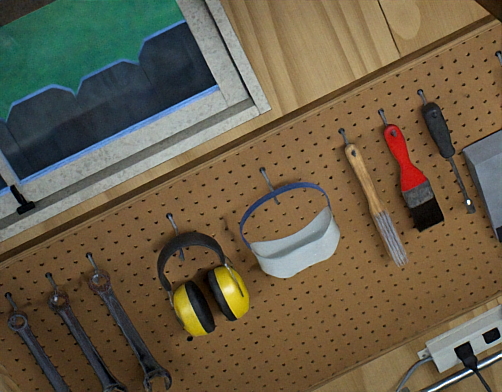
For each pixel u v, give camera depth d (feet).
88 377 5.673
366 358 6.055
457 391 6.421
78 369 5.638
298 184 5.327
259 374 5.927
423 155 5.618
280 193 5.277
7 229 5.316
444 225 5.825
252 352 5.857
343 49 5.360
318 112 5.371
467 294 6.048
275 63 5.303
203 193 5.402
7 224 5.329
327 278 5.782
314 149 5.452
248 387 5.944
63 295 5.310
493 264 6.007
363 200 5.641
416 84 5.442
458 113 5.662
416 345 6.209
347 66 5.402
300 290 5.771
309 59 5.338
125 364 5.695
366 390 6.254
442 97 5.508
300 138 5.408
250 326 5.787
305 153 5.449
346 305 5.881
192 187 5.374
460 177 5.563
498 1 1.680
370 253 5.783
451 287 6.002
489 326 6.124
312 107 5.373
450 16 5.427
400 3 5.334
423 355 6.232
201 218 5.456
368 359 6.060
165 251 5.248
